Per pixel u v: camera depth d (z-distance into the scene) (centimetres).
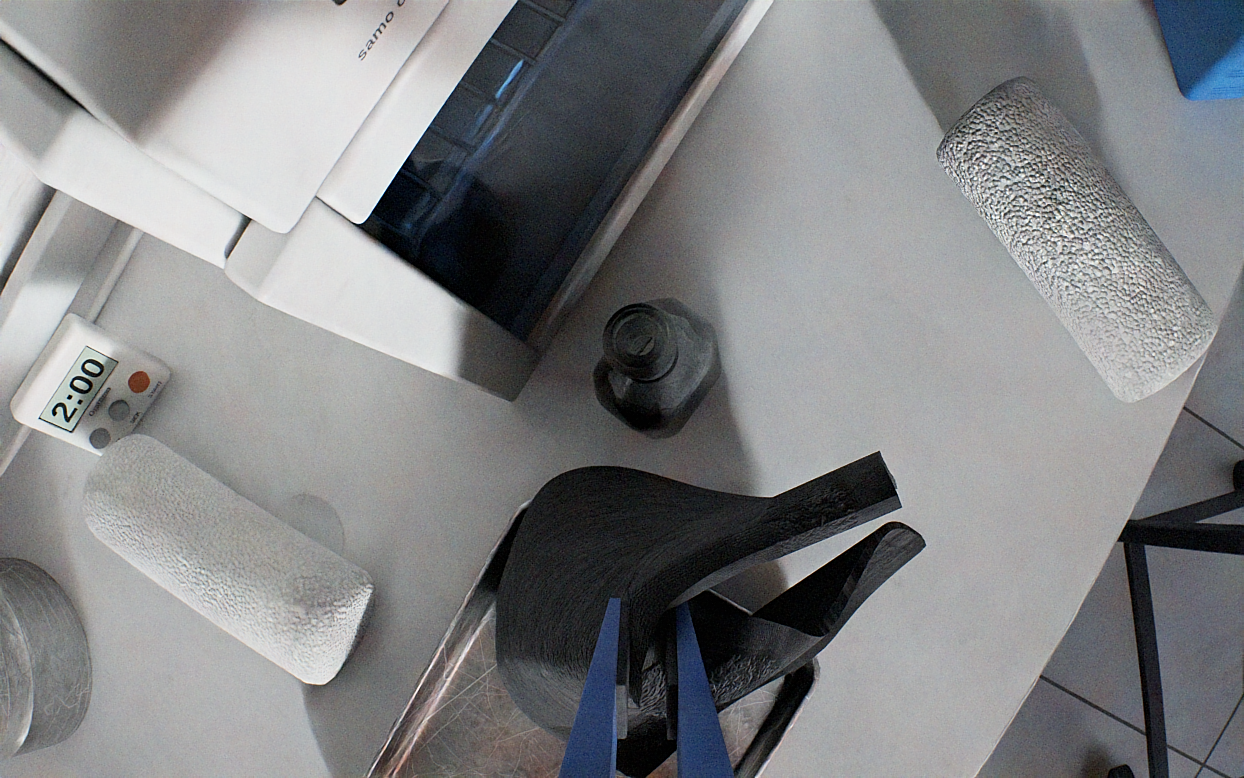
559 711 31.2
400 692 46.0
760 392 47.8
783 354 48.0
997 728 43.7
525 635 29.5
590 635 23.5
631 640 20.0
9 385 48.6
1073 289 42.7
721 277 49.0
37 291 47.8
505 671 36.1
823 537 19.5
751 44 51.2
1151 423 46.0
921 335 47.7
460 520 47.5
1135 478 45.5
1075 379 46.7
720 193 49.8
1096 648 126.7
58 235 47.5
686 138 50.5
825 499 19.6
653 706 19.9
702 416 47.7
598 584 25.7
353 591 42.6
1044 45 50.2
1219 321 46.7
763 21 51.5
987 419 46.7
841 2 51.4
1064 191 42.1
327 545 47.7
